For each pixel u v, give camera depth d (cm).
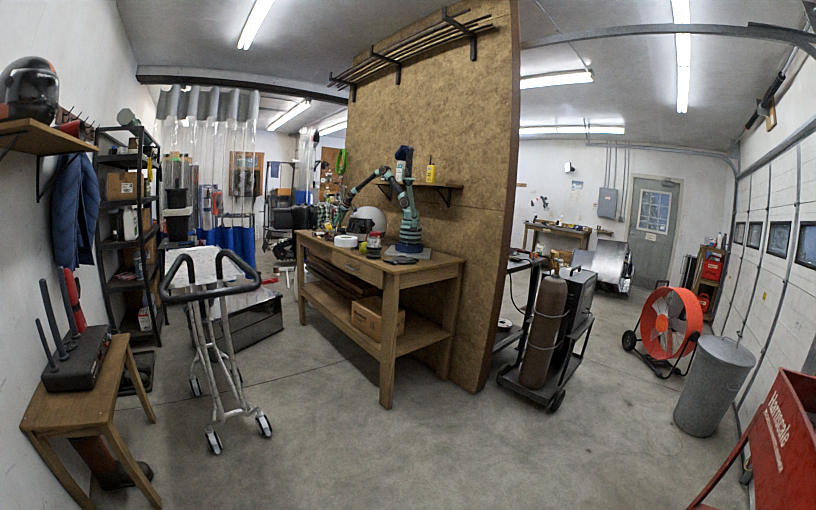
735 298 180.1
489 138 154.9
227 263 125.7
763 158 119.5
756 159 150.1
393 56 193.9
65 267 75.9
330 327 262.2
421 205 202.6
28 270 51.9
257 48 221.6
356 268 166.2
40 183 60.5
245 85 288.7
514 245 639.7
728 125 194.9
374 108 237.2
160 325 191.7
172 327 211.4
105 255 156.5
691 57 125.5
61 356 54.8
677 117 244.6
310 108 458.4
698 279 272.9
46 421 34.1
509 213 157.3
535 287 224.8
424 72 187.6
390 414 156.1
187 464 90.2
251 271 95.2
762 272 122.8
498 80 144.4
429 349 207.5
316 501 91.7
